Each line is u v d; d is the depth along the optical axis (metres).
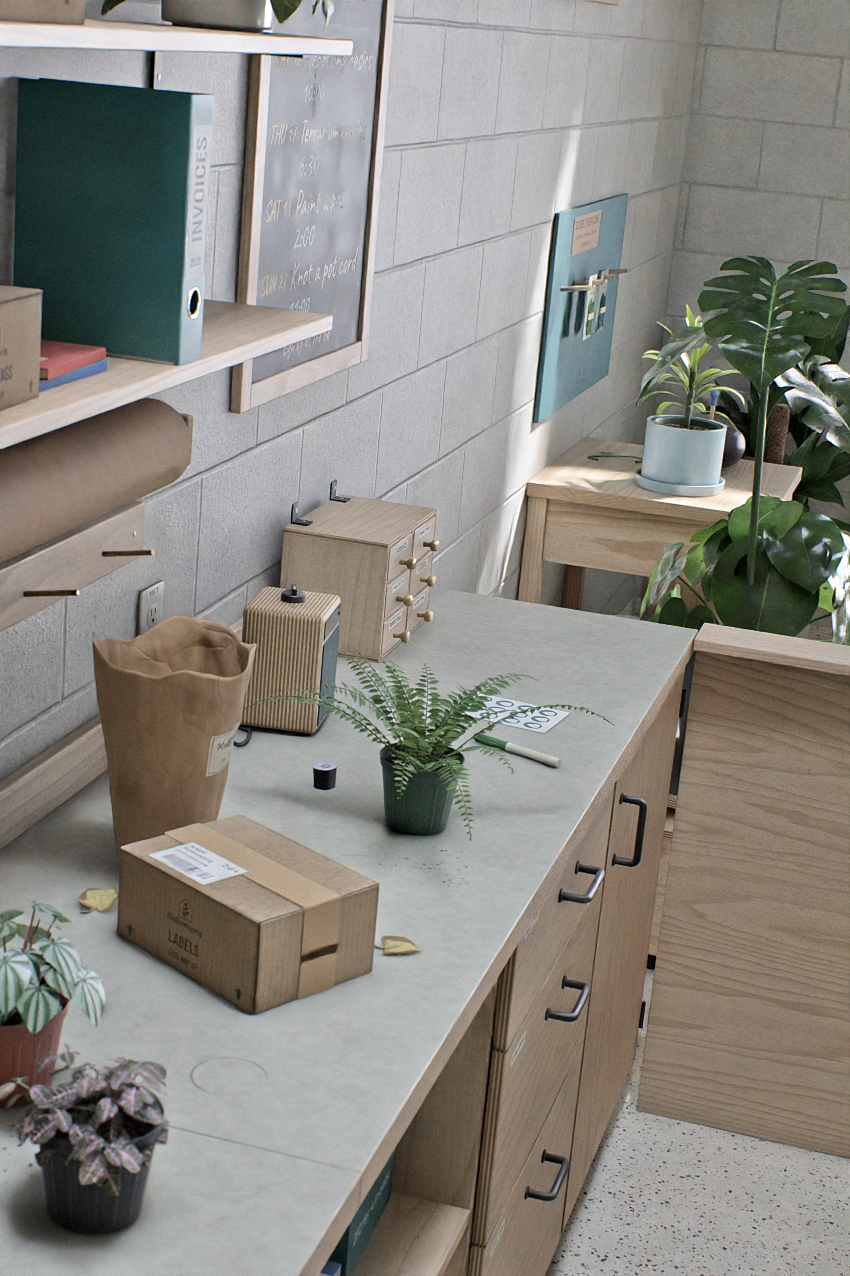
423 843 2.393
